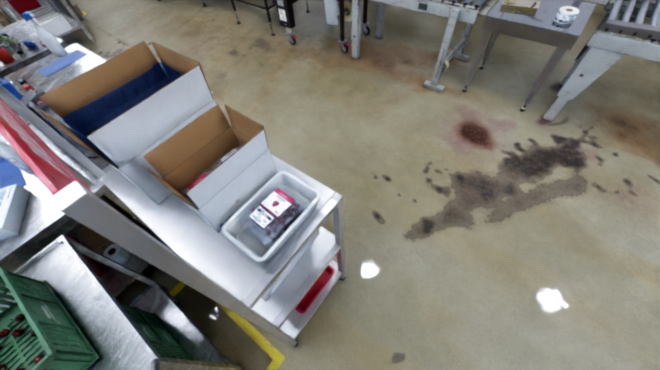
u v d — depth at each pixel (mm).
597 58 1931
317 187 1022
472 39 3204
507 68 2855
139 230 386
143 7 4452
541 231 1853
